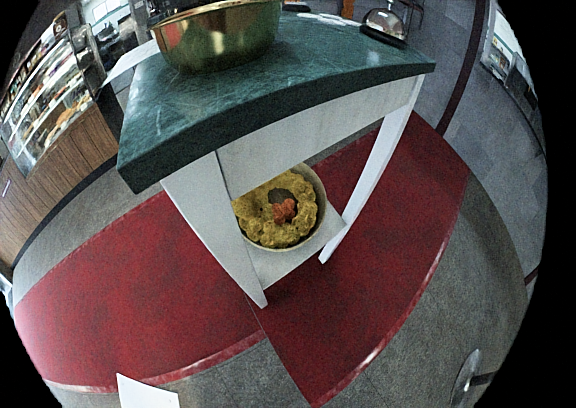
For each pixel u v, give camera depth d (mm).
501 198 819
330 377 593
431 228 948
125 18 2394
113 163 1403
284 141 149
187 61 95
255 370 643
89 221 1084
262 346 709
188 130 78
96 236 1007
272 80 97
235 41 91
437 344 535
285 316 783
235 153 128
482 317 464
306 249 548
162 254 963
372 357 612
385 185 1167
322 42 148
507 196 721
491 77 592
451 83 1133
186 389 560
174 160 83
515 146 511
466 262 751
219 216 154
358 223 1028
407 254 883
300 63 112
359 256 918
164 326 736
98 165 1295
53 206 1045
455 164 1265
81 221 1082
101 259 912
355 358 628
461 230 894
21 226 655
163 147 76
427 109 1580
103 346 585
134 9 1808
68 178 1091
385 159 355
